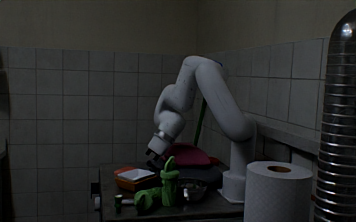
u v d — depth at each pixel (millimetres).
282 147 1173
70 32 2071
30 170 2109
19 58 2018
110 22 2117
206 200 1125
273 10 1306
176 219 1004
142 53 2177
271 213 625
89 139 2167
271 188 621
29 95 2055
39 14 2020
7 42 1999
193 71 1167
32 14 2011
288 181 612
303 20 1121
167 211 1024
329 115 768
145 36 2176
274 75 1282
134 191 1168
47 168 2132
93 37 2105
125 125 2209
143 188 1206
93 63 2117
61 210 2181
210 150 1959
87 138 2164
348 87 736
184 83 1180
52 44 2056
